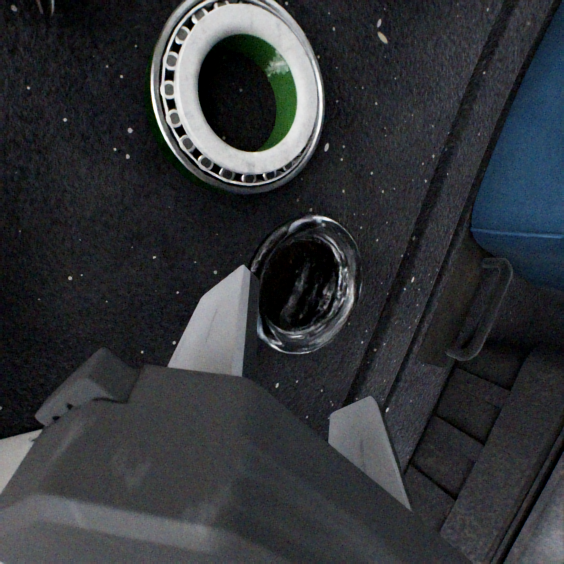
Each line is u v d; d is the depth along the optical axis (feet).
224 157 0.413
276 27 0.391
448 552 0.247
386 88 0.557
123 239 0.450
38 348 0.440
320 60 0.493
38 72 0.357
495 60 0.648
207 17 0.357
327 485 0.173
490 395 0.750
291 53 0.409
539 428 0.654
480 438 0.758
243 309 0.295
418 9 0.540
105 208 0.429
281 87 0.456
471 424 0.784
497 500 0.686
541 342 1.108
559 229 0.592
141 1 0.378
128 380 0.167
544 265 0.724
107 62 0.382
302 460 0.168
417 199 0.659
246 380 0.170
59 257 0.422
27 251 0.403
